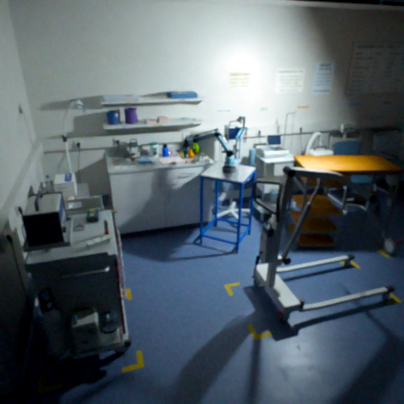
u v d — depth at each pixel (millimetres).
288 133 4728
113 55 3721
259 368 2502
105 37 3626
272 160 4207
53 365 2507
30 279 2794
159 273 3512
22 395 2239
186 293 3237
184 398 2286
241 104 4407
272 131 4639
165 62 3913
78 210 2650
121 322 2432
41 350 2626
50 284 2133
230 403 2257
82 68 3682
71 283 2175
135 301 3131
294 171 2559
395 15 4544
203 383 2387
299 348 2669
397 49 4751
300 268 3439
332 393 2329
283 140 4533
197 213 4234
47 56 3538
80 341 2181
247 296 3208
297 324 2896
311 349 2662
